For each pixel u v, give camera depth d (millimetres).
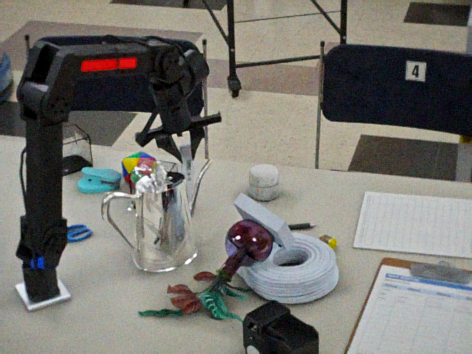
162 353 1764
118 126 4209
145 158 2255
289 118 4221
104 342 1795
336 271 1918
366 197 2186
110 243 2070
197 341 1789
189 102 2919
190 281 1946
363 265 1974
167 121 2000
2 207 2208
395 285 1906
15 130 4208
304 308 1861
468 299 1861
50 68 1743
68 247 2063
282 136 4083
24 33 5150
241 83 4538
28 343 1800
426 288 1894
